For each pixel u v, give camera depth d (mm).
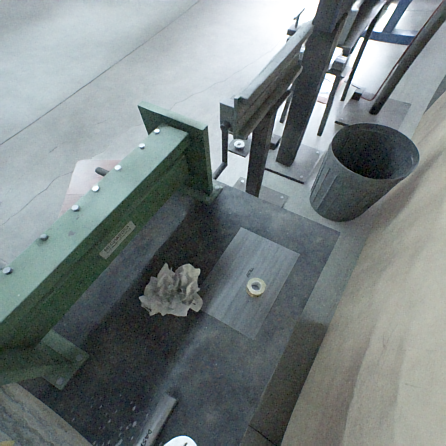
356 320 1236
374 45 2949
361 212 1809
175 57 2930
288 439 1271
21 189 2106
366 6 1868
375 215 1940
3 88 2692
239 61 2874
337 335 1361
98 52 2993
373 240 1675
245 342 741
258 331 754
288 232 901
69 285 655
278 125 2401
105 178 645
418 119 2401
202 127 689
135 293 811
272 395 1428
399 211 1511
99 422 666
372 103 2473
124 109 2537
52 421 671
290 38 1038
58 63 2897
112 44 3065
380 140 1654
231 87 2668
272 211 942
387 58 2835
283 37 3079
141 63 2886
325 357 1353
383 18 3161
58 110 2544
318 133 2309
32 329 621
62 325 771
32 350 653
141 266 852
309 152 2202
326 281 1714
